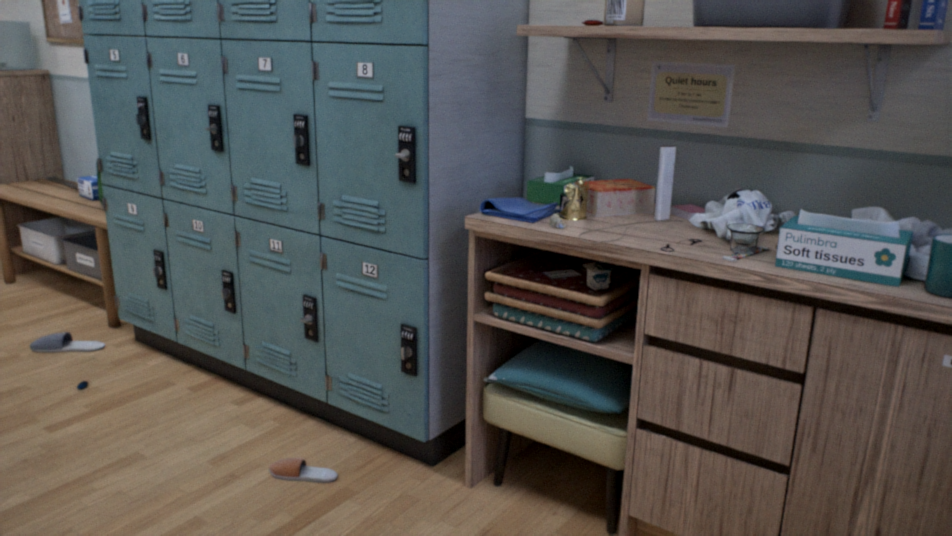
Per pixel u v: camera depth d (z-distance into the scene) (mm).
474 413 2032
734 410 1583
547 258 2051
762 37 1540
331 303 2214
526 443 2297
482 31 1980
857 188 1747
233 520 1938
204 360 2770
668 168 1821
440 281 2035
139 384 2661
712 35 1596
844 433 1462
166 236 2646
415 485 2100
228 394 2599
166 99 2461
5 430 2346
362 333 2165
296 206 2208
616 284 1850
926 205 1674
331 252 2164
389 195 1984
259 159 2257
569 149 2160
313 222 2180
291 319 2339
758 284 1479
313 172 2133
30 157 3752
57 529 1892
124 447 2264
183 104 2414
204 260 2540
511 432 2051
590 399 1818
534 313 1841
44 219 3860
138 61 2504
